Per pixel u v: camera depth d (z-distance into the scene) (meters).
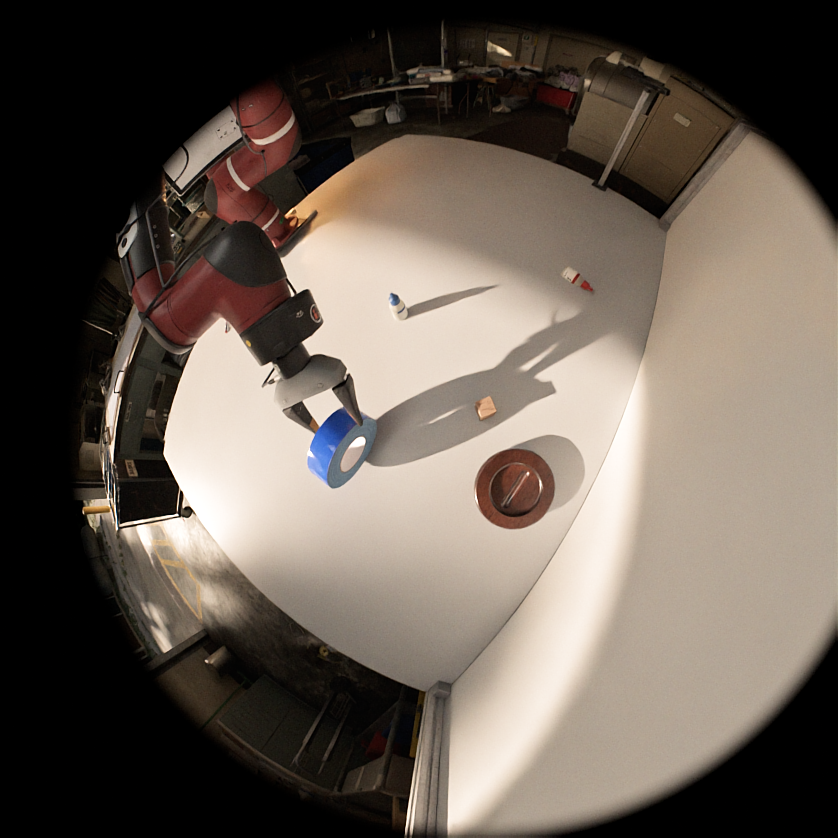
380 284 0.503
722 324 0.252
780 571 0.070
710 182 0.269
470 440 0.481
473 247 0.524
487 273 0.517
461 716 0.284
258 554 0.427
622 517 0.337
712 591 0.128
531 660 0.290
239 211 0.273
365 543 0.452
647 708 0.089
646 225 0.581
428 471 0.472
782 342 0.127
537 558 0.466
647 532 0.267
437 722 0.296
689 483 0.236
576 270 0.532
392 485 0.466
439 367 0.491
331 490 0.458
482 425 0.485
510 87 1.387
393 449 0.472
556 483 0.481
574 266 0.533
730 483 0.171
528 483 0.457
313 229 0.516
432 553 0.457
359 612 0.433
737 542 0.131
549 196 0.563
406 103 1.727
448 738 0.238
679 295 0.416
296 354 0.246
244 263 0.135
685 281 0.399
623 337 0.520
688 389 0.308
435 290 0.507
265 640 0.986
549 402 0.495
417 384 0.486
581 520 0.450
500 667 0.339
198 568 0.987
